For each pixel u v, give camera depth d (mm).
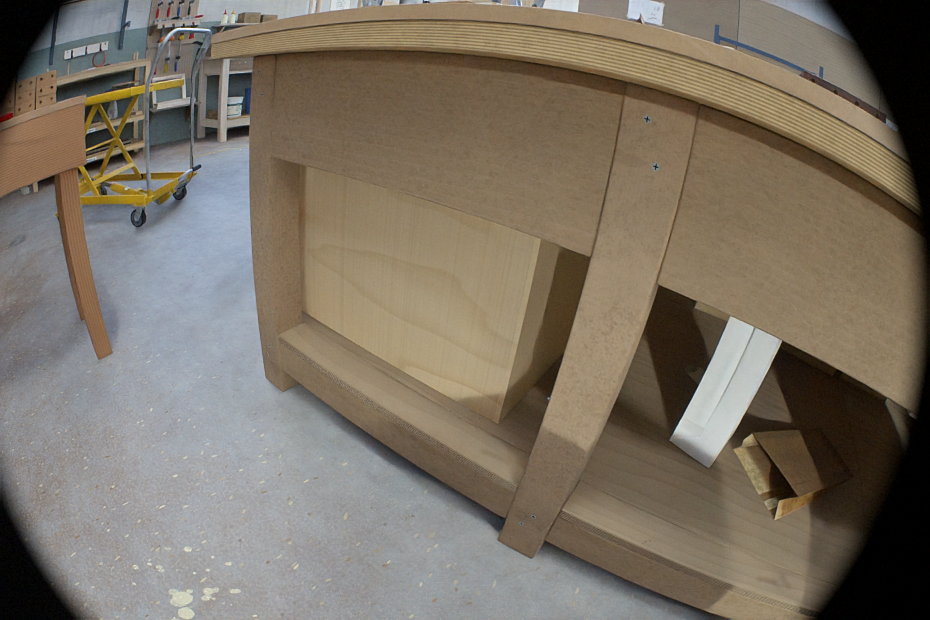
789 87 210
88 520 501
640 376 856
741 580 421
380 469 775
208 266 1371
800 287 301
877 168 180
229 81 3684
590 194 404
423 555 625
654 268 386
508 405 713
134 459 659
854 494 516
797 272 299
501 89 417
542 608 548
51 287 1102
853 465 590
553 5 5332
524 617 533
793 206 285
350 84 527
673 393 812
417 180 519
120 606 392
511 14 318
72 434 648
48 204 1867
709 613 500
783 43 2101
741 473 613
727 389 590
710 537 501
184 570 501
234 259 1436
